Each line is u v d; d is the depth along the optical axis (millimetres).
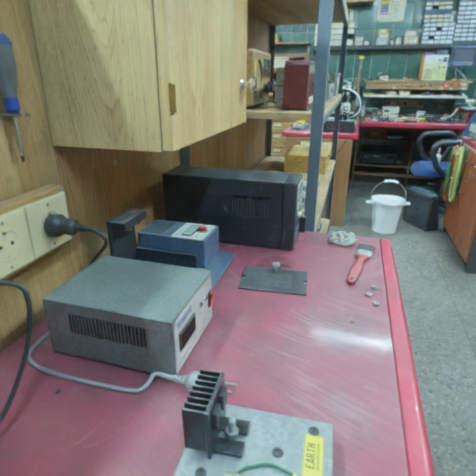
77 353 569
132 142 600
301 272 819
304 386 523
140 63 553
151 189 990
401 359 573
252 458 394
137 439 446
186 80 603
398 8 4480
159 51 539
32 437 449
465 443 1409
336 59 4850
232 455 394
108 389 517
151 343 519
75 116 613
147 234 828
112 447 437
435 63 4209
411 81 4307
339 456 427
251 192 899
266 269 831
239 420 432
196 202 949
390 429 460
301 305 707
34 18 575
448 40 4322
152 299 548
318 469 383
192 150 1218
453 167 3011
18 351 588
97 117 603
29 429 459
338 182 3303
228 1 746
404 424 466
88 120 609
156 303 539
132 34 541
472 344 1928
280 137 4927
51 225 591
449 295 2358
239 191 906
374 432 456
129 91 572
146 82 560
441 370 1758
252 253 914
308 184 1052
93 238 780
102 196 794
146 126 584
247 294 742
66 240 652
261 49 1916
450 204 3122
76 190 715
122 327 545
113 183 826
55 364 562
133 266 643
